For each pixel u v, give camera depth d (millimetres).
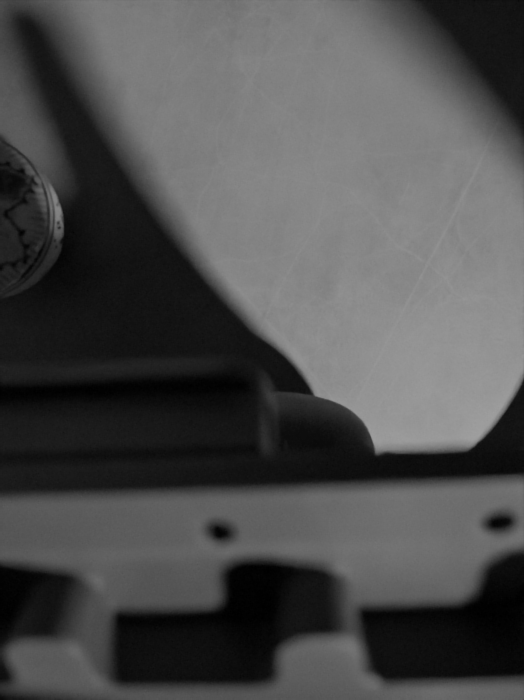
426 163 197
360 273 198
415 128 197
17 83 195
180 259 197
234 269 197
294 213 197
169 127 196
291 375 198
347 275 198
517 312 198
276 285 197
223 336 197
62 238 177
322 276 198
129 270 197
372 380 198
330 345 198
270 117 197
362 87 197
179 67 196
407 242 198
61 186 196
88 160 196
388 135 197
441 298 198
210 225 197
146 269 197
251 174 197
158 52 196
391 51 197
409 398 198
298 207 197
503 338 199
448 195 198
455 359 198
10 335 197
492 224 198
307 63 196
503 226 198
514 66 197
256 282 197
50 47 195
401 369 198
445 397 199
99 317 197
